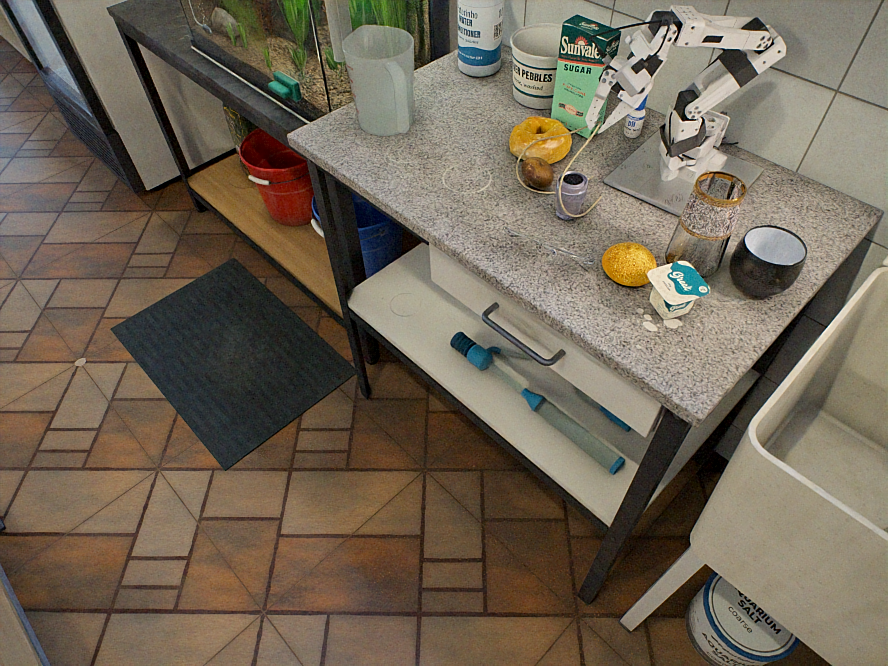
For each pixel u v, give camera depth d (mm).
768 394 1322
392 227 1714
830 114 921
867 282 844
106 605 1422
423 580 1440
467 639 1358
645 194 959
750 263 783
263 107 1394
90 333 1950
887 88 850
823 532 686
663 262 879
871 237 978
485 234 926
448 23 1408
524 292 848
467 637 1360
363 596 1421
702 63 1020
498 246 908
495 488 1582
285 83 1282
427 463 1632
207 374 1829
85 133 2363
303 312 1984
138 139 2210
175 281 2088
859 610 724
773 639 1190
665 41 789
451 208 966
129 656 1352
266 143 2010
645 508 1103
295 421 1725
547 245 873
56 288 2081
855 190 956
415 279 1482
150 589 1443
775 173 1002
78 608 1419
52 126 2723
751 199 962
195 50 1573
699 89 872
